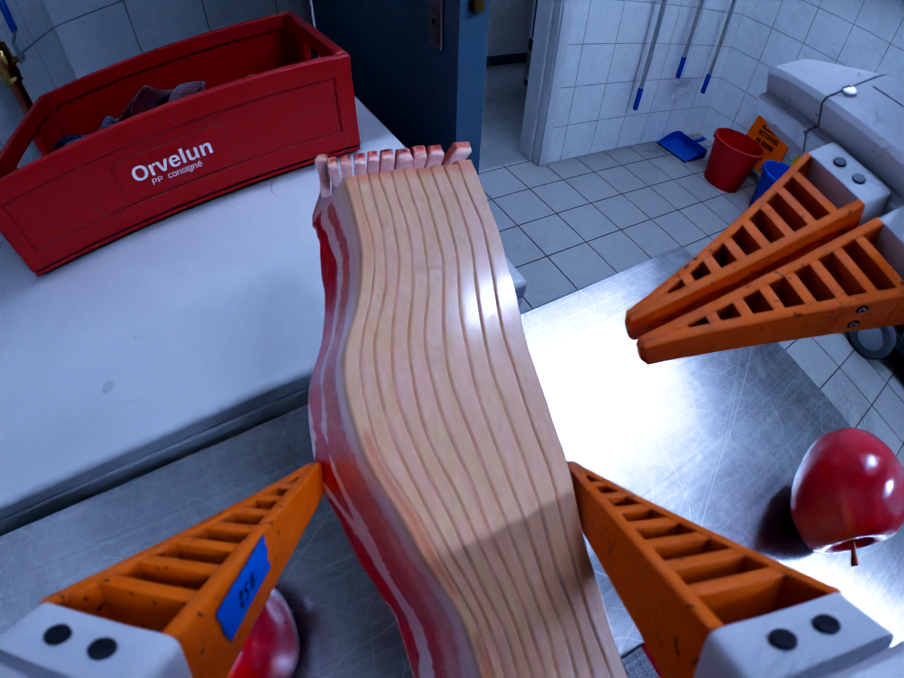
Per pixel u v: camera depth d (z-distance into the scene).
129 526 0.215
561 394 0.279
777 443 0.256
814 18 1.389
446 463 0.113
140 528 0.215
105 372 0.290
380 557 0.118
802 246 0.102
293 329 0.318
